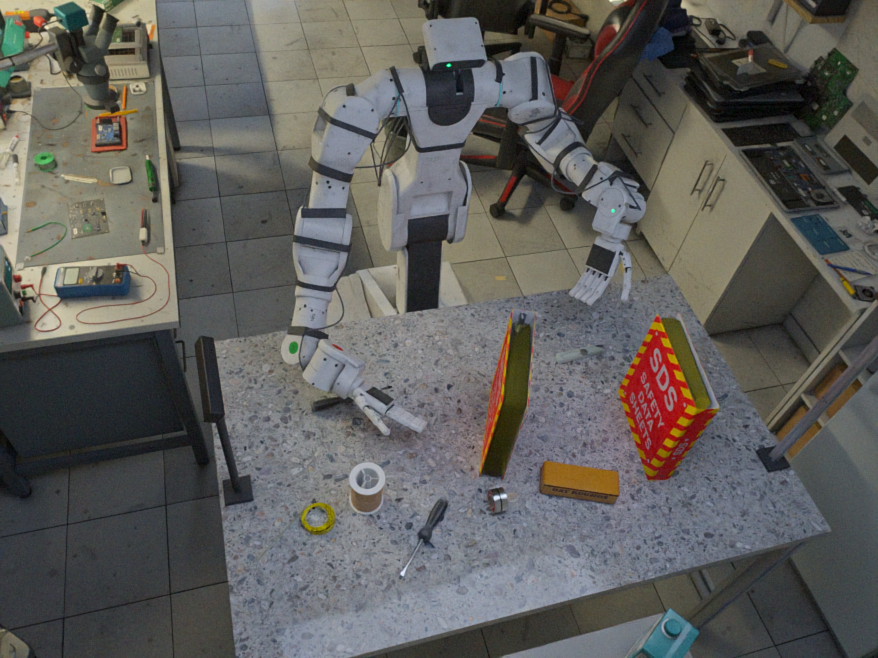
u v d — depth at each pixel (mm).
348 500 1608
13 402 2047
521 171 3463
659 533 1633
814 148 2727
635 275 3284
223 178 3415
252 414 1721
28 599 2163
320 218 1647
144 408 2228
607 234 1755
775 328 3164
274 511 1575
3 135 2275
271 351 1841
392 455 1689
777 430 2746
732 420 1849
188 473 2466
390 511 1602
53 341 1828
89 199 2133
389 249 1987
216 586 2241
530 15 3643
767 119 2825
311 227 1640
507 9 3618
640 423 1740
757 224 2615
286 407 1742
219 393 1234
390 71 1583
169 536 2324
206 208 3278
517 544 1583
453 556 1552
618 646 1365
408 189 1830
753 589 2408
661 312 2061
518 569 1548
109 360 2019
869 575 2102
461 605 1489
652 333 1657
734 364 3012
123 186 2182
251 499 1577
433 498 1632
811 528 1679
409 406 1779
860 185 2614
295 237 1641
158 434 2354
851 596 2183
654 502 1681
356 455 1680
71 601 2171
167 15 4256
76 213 2090
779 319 3159
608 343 1969
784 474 1764
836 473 2167
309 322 1662
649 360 1678
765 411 2875
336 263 1690
